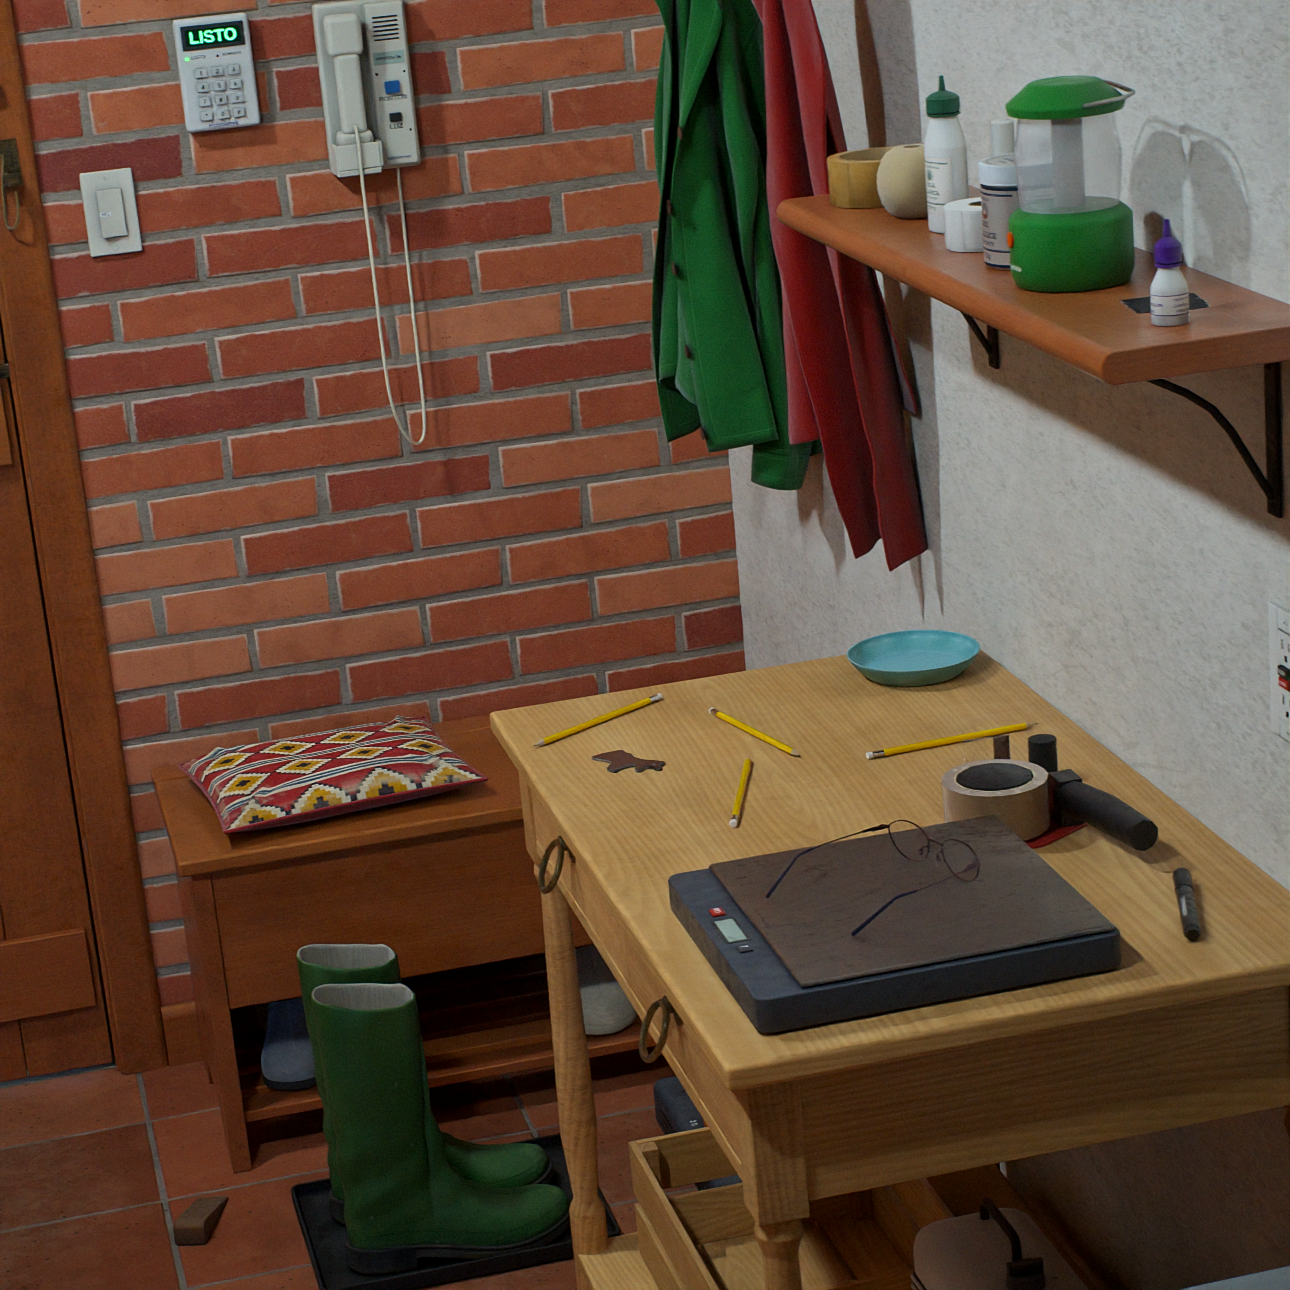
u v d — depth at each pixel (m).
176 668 4.259
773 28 3.328
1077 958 2.497
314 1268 3.746
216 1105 4.265
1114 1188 3.228
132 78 4.024
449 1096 4.227
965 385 3.296
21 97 3.980
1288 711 2.581
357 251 4.160
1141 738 2.945
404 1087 3.682
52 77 3.998
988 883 2.613
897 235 2.927
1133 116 2.725
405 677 4.346
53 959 4.332
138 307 4.108
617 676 4.425
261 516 4.229
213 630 4.260
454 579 4.322
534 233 4.214
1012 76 3.009
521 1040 4.211
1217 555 2.694
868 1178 2.494
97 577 4.196
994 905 2.566
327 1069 3.669
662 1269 3.304
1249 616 2.646
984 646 3.372
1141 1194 3.148
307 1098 4.084
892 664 3.329
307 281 4.154
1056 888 2.589
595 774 3.085
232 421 4.182
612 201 4.229
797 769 3.047
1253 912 2.603
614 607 4.394
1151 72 2.670
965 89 3.149
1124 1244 3.224
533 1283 3.704
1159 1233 3.113
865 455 3.528
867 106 3.482
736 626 4.449
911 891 2.542
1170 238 2.411
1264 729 2.652
